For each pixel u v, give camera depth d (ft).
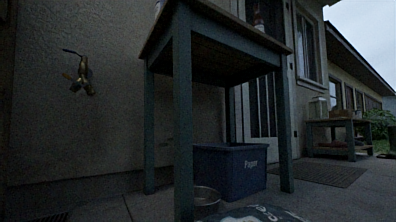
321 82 7.337
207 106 3.503
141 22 2.805
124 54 2.608
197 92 3.378
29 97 1.952
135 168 2.579
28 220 1.668
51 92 2.070
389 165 4.214
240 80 3.253
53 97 2.077
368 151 6.187
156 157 2.785
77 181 2.185
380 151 6.734
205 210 1.649
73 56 2.226
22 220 1.693
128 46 2.652
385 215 1.688
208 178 2.375
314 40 7.520
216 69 3.110
